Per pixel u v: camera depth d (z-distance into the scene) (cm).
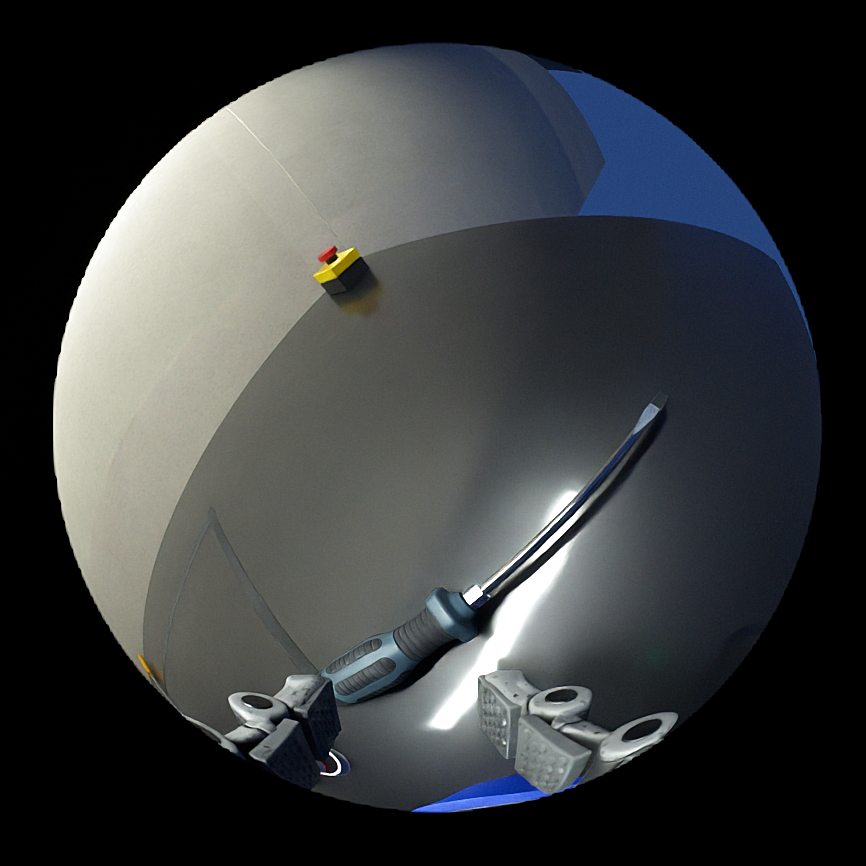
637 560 12.3
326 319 48.4
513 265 31.8
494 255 35.1
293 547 23.3
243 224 51.5
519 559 13.7
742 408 12.3
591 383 19.2
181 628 24.6
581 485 16.0
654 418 14.1
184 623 24.8
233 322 58.1
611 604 11.7
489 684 6.5
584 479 16.1
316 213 64.2
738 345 14.1
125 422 41.5
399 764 9.6
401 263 47.7
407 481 21.8
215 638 21.2
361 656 12.7
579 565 13.7
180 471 54.5
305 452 29.7
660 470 14.0
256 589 22.6
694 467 12.9
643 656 9.2
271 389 43.6
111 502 38.4
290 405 37.1
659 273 21.2
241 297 57.8
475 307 30.0
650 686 7.8
